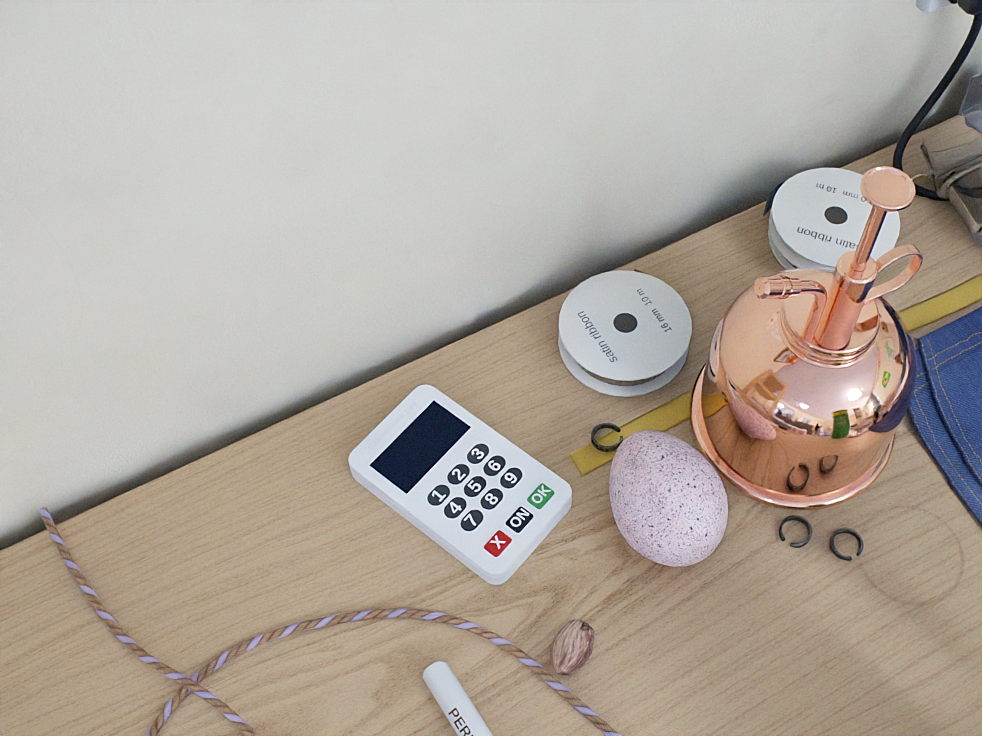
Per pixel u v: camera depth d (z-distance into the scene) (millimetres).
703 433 680
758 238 764
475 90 592
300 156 569
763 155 767
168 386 655
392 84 561
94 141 501
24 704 618
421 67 562
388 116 577
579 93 632
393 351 736
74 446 654
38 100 471
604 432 693
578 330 708
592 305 717
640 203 742
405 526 666
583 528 662
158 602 646
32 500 673
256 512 673
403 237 655
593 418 698
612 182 710
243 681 622
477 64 578
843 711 603
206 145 534
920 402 685
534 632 631
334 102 552
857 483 661
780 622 629
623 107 659
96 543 666
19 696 620
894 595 634
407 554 657
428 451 672
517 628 633
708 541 610
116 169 519
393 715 610
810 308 588
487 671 621
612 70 630
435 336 746
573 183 692
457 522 649
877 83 766
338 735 605
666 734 600
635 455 627
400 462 669
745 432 627
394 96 568
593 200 715
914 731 595
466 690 616
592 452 685
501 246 706
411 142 599
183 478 686
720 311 735
